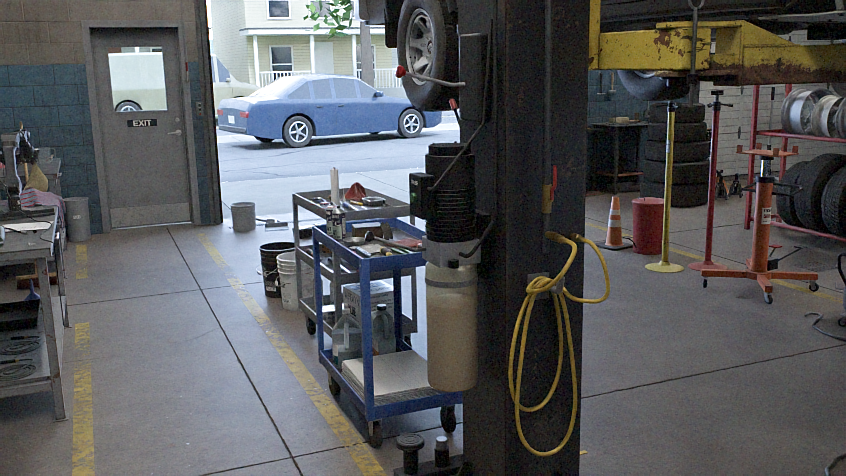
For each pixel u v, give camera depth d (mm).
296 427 3864
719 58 2391
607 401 4079
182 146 8788
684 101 11032
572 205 2657
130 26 8205
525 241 2615
